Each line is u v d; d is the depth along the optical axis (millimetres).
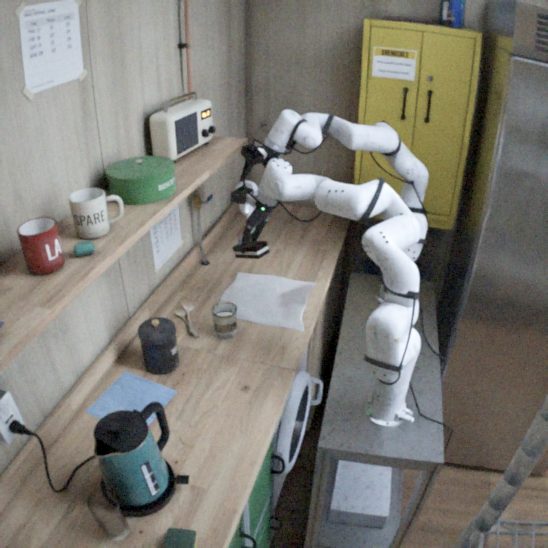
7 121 885
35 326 777
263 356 1489
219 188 2106
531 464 400
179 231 1787
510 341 1664
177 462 1146
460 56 1591
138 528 979
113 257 990
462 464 2072
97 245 1014
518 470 409
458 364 1785
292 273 1898
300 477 2105
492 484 2004
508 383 1762
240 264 1955
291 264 1956
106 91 1197
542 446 384
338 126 1571
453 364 1792
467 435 1965
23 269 930
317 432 2333
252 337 1567
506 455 1966
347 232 2234
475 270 1566
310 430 2345
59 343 1189
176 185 1300
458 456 2049
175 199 1225
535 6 1080
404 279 1126
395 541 1514
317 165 2308
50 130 1023
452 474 2078
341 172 2290
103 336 1394
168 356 1388
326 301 2127
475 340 1707
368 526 1721
